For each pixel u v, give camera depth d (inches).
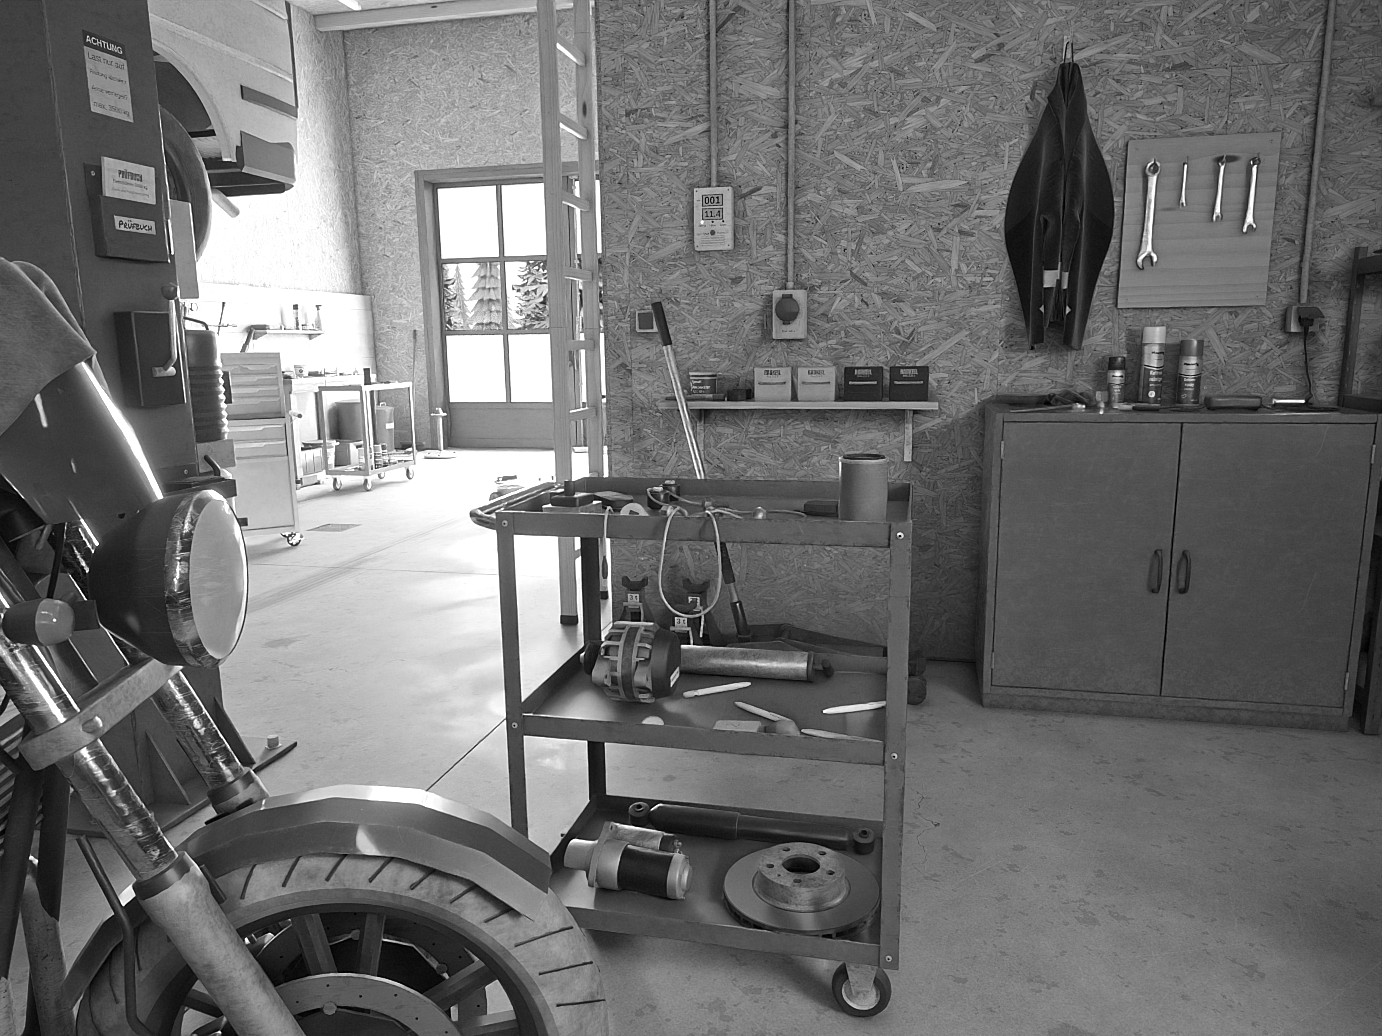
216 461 102.84
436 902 41.22
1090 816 89.93
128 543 36.93
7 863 39.00
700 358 133.35
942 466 128.61
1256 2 111.18
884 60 121.21
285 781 99.45
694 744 60.89
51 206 83.32
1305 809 90.70
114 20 86.87
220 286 321.03
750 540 57.64
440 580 183.88
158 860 37.21
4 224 84.73
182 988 41.40
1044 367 123.50
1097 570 110.69
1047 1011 63.97
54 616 33.22
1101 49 115.58
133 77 89.13
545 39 137.99
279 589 178.68
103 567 37.18
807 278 128.15
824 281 127.72
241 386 209.21
